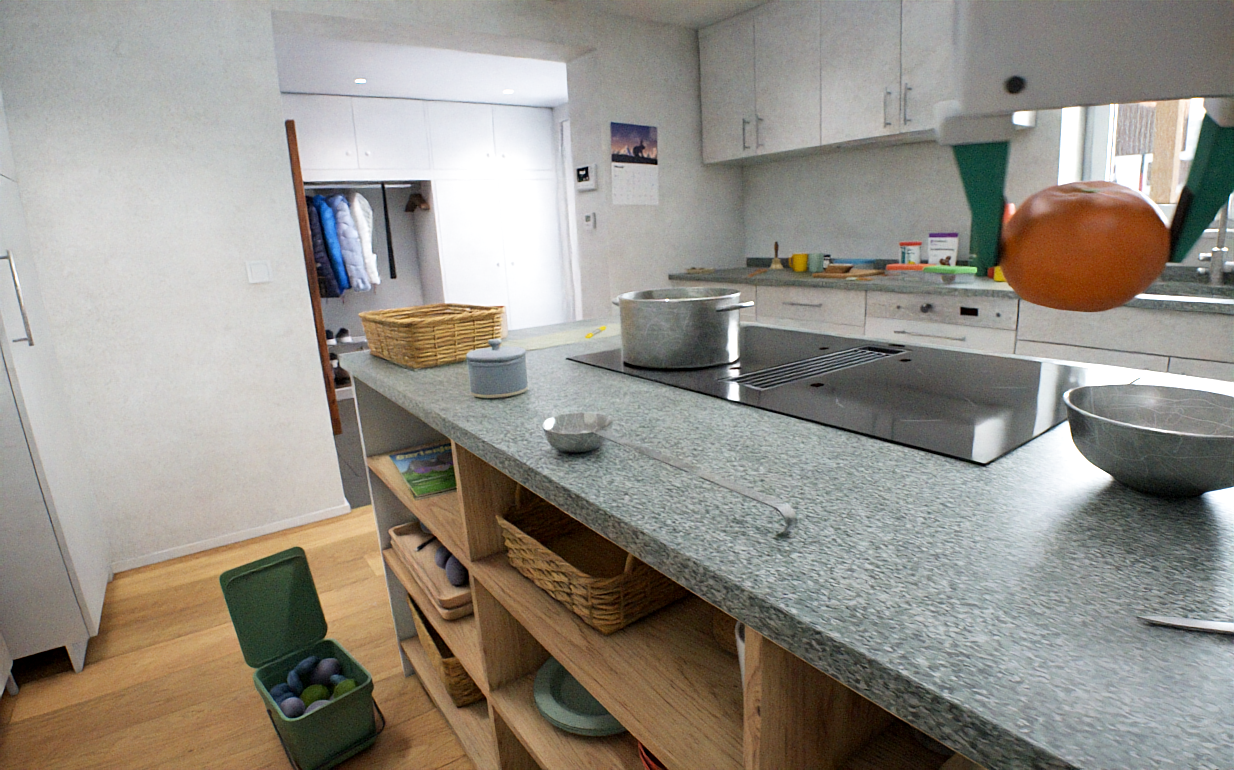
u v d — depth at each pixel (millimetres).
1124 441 488
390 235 4960
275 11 2245
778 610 398
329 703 1294
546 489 646
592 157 3225
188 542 2359
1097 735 273
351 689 1400
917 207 2893
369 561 2271
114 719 1476
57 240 1977
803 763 518
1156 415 586
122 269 2101
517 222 5286
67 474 1783
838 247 3288
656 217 3409
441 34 2673
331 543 2422
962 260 2754
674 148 3401
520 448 728
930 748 564
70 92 1925
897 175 2943
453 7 2602
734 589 430
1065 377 898
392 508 1544
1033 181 2464
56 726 1443
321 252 4395
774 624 403
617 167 3202
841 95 2718
